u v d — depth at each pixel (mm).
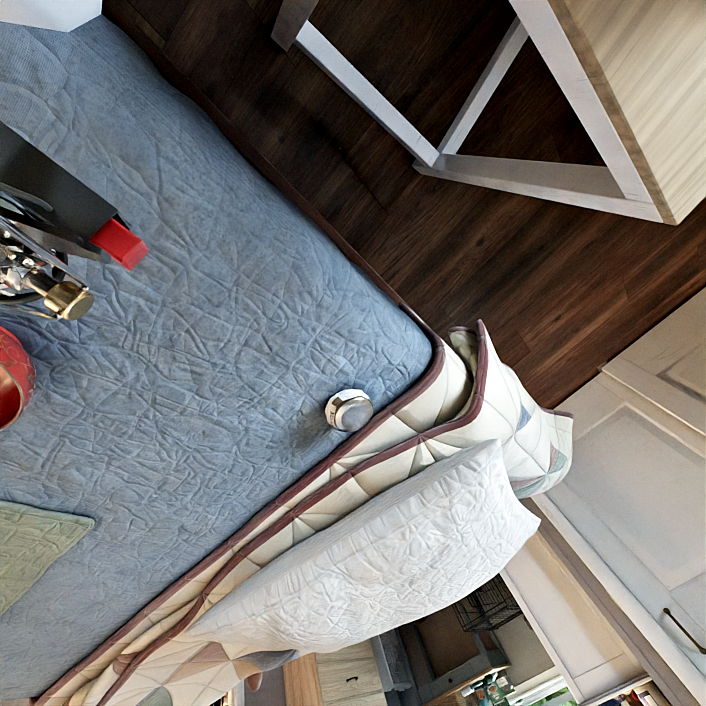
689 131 313
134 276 336
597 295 1439
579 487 1626
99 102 258
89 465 457
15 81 238
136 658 727
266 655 919
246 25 660
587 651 1388
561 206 1121
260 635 564
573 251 1253
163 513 559
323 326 435
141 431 449
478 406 540
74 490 476
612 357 1764
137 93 268
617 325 1609
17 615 610
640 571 1350
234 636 569
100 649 748
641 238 1316
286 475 599
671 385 1527
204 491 558
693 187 354
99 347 366
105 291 337
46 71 240
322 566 533
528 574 1650
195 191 308
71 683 802
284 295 395
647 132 301
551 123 948
